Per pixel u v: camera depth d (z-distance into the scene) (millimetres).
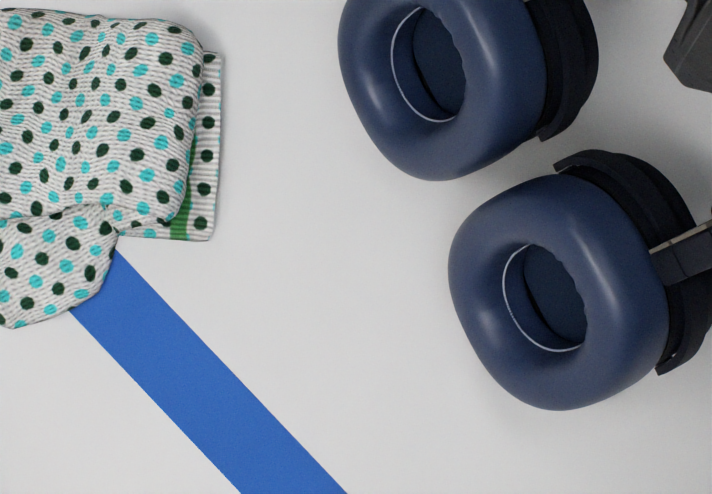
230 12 708
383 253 702
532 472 696
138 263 698
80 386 694
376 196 703
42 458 691
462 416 697
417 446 696
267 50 707
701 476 698
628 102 710
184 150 673
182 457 693
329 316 699
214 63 698
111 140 667
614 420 699
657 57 711
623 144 708
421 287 701
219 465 693
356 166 704
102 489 691
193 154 694
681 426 699
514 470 696
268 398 696
